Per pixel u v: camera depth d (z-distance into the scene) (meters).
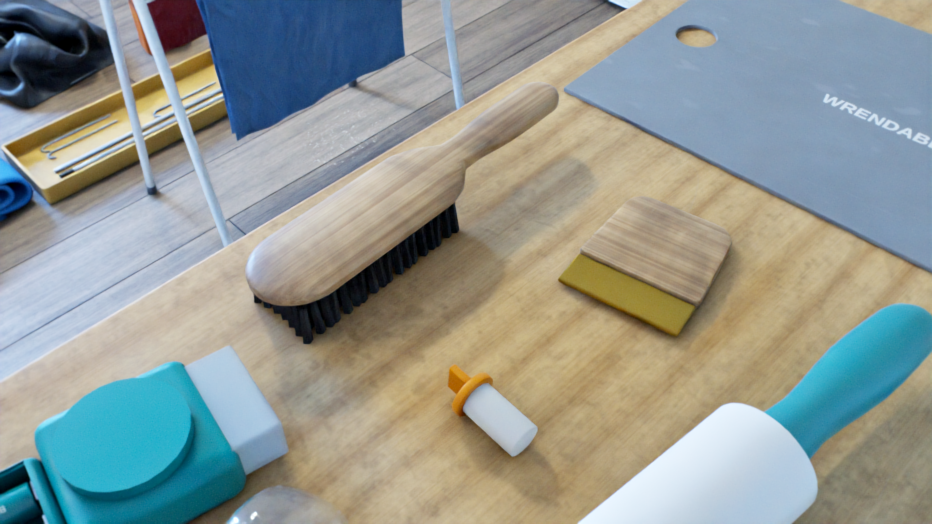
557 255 0.478
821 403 0.367
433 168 0.476
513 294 0.459
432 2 2.399
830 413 0.366
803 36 0.617
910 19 0.636
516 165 0.530
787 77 0.584
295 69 1.605
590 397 0.415
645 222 0.483
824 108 0.560
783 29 0.624
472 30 2.301
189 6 1.589
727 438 0.342
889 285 0.461
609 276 0.460
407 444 0.398
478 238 0.488
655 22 0.637
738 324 0.444
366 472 0.389
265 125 1.613
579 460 0.392
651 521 0.317
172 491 0.353
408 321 0.447
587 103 0.572
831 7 0.643
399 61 2.207
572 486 0.383
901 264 0.471
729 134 0.543
